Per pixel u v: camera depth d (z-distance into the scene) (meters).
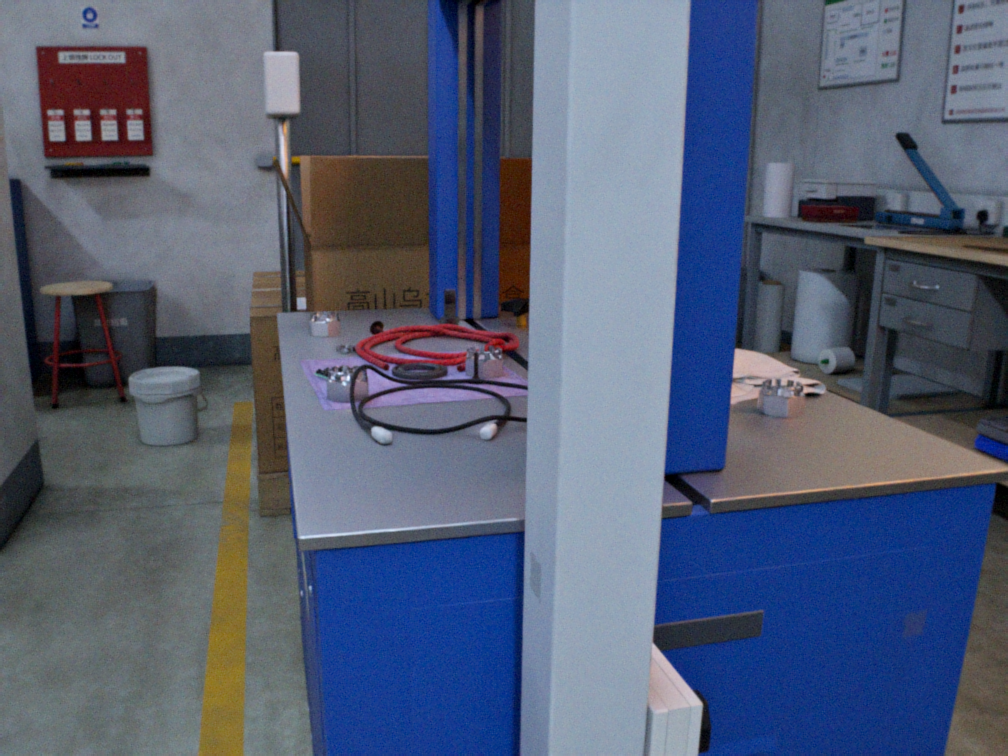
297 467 0.789
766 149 4.792
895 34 3.714
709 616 0.754
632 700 0.586
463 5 1.392
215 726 1.615
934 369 3.635
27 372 2.689
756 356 1.139
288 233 2.183
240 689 1.735
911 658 0.828
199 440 3.301
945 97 3.457
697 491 0.744
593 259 0.502
